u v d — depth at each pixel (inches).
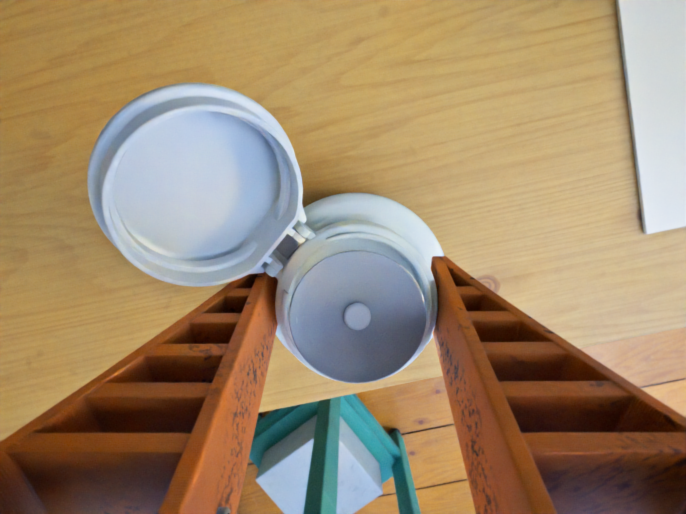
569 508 2.60
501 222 7.83
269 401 8.36
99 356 8.26
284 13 7.37
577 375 3.06
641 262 7.91
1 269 8.04
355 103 7.57
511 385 2.80
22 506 2.56
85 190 7.82
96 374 8.31
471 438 3.08
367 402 44.42
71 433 2.51
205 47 7.46
